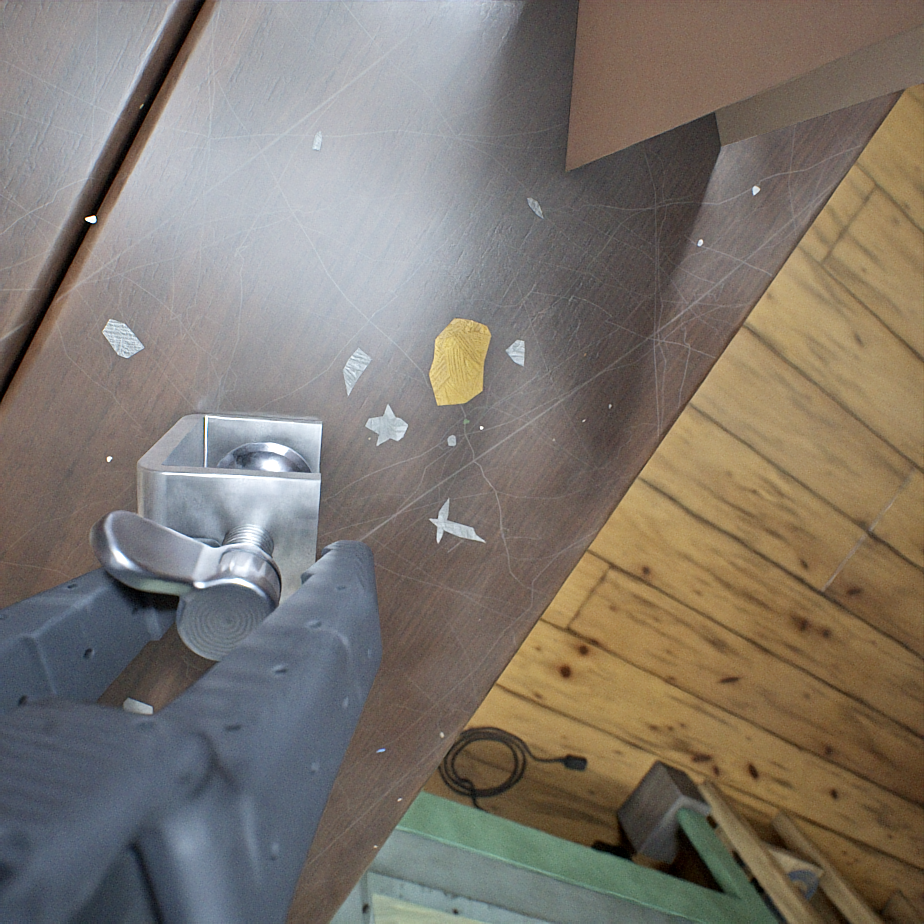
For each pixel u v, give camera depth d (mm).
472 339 170
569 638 1095
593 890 786
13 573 162
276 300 156
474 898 656
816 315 1013
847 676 1276
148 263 148
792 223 180
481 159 157
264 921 56
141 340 152
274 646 75
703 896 913
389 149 152
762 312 990
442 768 1118
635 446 191
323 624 79
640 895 828
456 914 633
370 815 210
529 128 157
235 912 51
